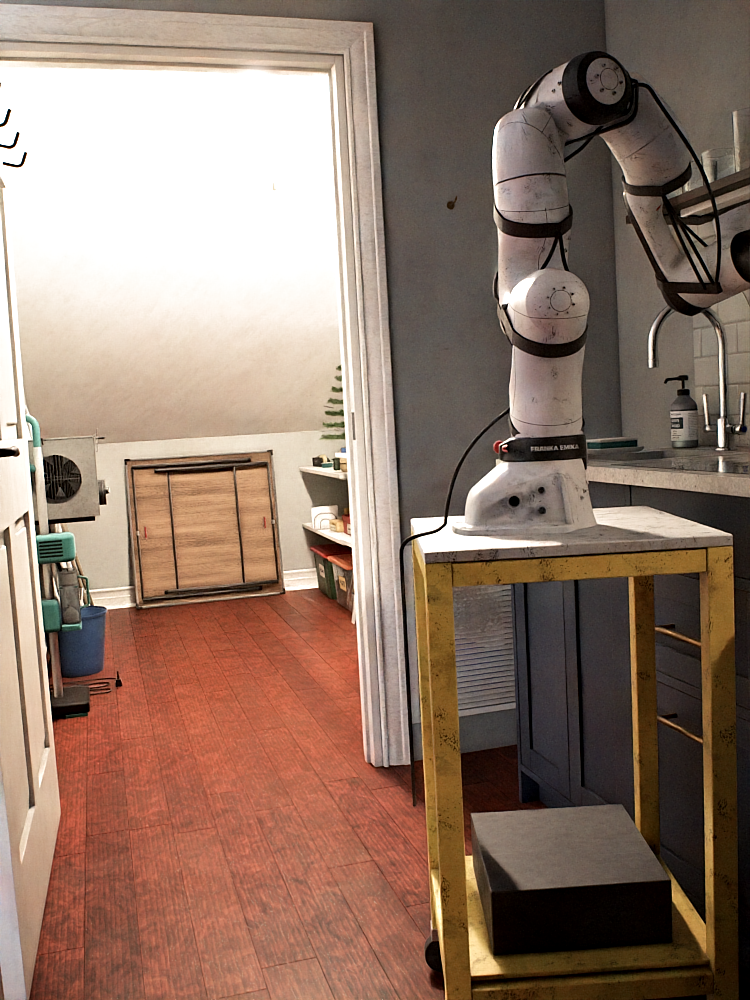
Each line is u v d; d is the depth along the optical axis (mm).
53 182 3823
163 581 5580
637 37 2741
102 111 3578
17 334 2452
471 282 2832
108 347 4797
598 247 2940
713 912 1359
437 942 1763
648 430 2859
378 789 2675
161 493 5615
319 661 4124
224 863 2269
